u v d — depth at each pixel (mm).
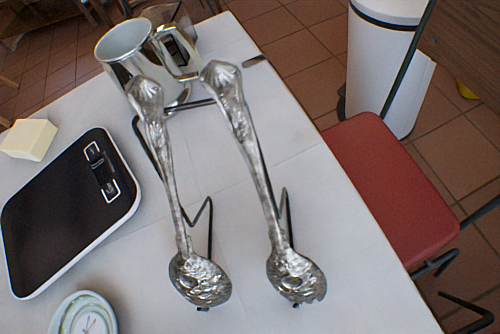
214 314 278
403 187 583
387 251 270
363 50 819
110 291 314
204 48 489
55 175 402
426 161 1061
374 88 903
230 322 271
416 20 645
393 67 794
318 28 1573
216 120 401
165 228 339
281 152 353
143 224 348
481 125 1070
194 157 379
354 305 253
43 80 2060
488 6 392
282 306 268
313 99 1331
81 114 486
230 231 319
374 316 244
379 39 741
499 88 418
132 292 308
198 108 420
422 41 521
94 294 291
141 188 375
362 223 289
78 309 299
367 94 948
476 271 831
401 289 249
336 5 1648
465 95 1128
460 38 451
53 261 330
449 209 537
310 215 307
